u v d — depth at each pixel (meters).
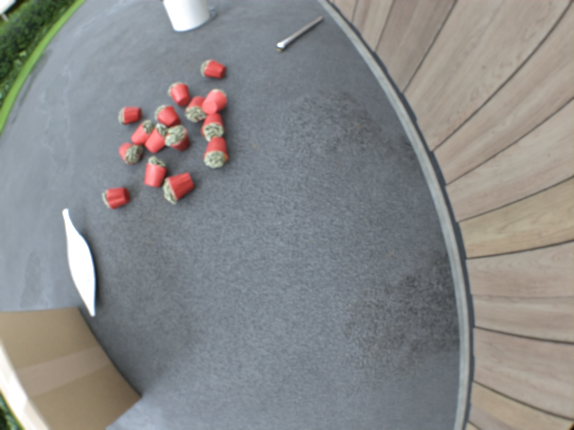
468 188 0.617
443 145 0.706
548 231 0.297
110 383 0.528
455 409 0.565
